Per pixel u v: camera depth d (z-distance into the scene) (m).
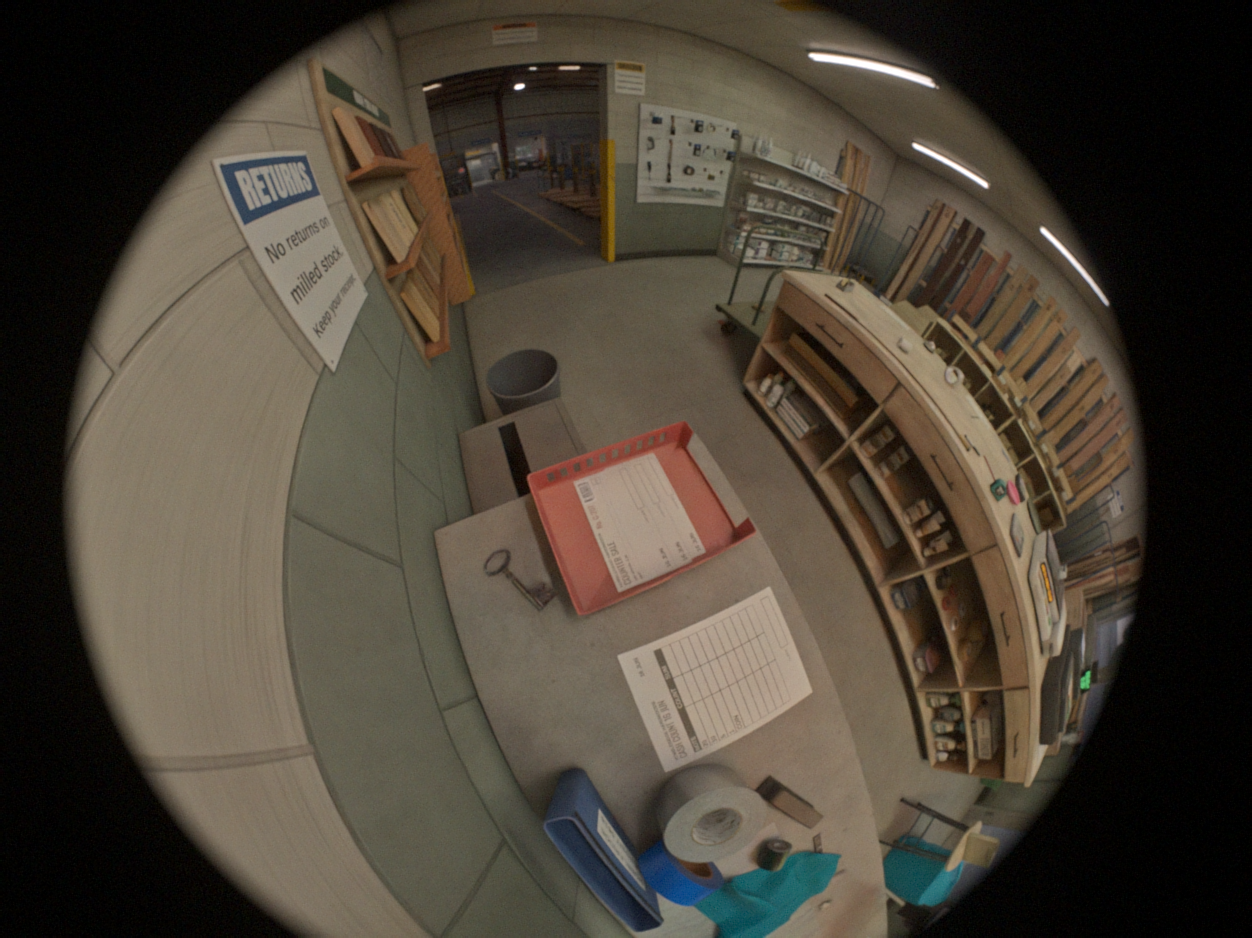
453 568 0.473
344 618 0.204
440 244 1.197
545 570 0.474
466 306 2.459
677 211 2.388
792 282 1.015
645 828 0.277
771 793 0.265
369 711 0.172
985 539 0.512
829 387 1.198
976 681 0.488
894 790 0.627
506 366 1.422
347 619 0.208
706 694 0.382
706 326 2.203
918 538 0.915
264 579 0.125
